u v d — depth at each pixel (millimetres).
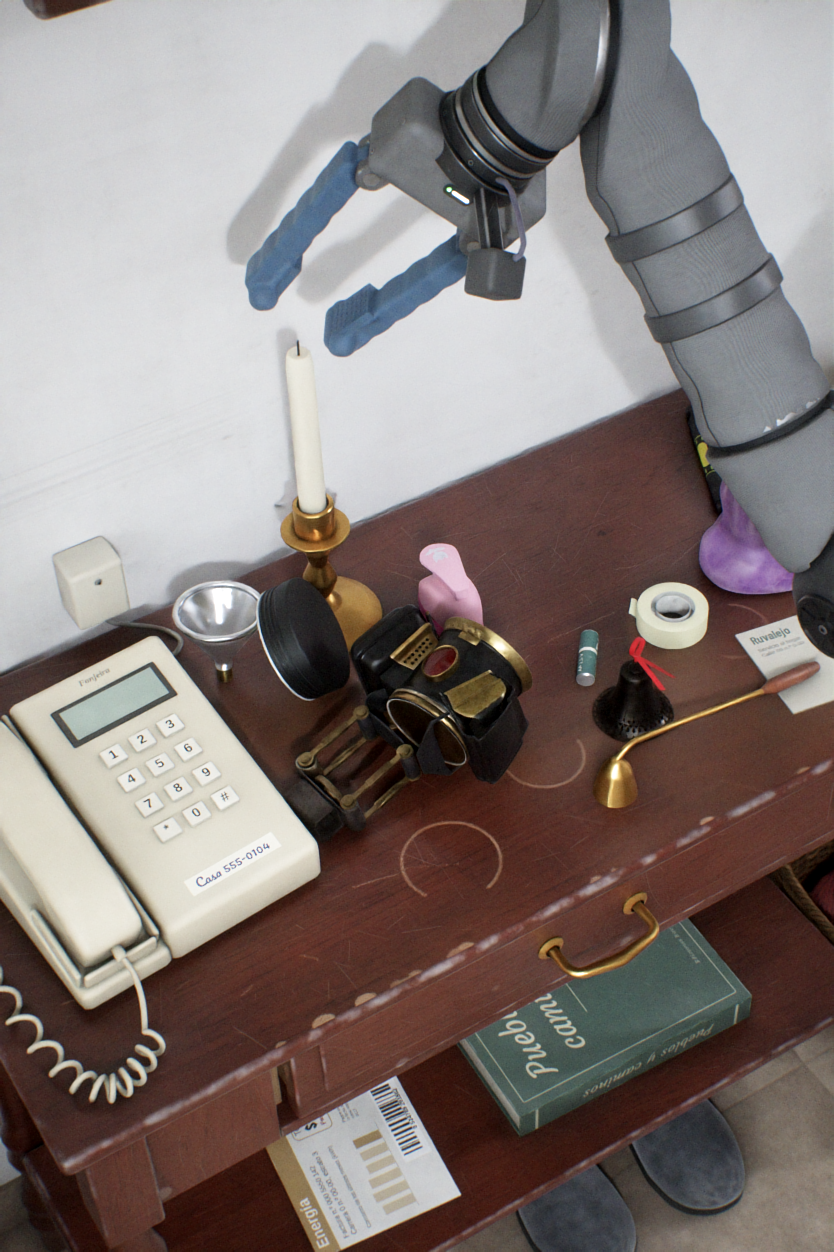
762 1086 2120
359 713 1435
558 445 1717
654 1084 1884
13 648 1549
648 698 1469
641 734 1475
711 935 2003
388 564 1616
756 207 1703
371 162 1092
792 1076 2128
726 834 1487
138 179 1349
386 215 1486
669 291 1058
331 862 1401
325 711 1503
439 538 1637
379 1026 1386
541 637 1553
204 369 1482
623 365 1735
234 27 1317
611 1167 2057
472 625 1436
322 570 1526
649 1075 1891
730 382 1071
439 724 1409
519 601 1582
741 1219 2012
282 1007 1316
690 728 1483
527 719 1493
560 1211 1964
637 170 1035
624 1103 1870
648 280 1064
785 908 2025
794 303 1810
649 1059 1882
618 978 1927
